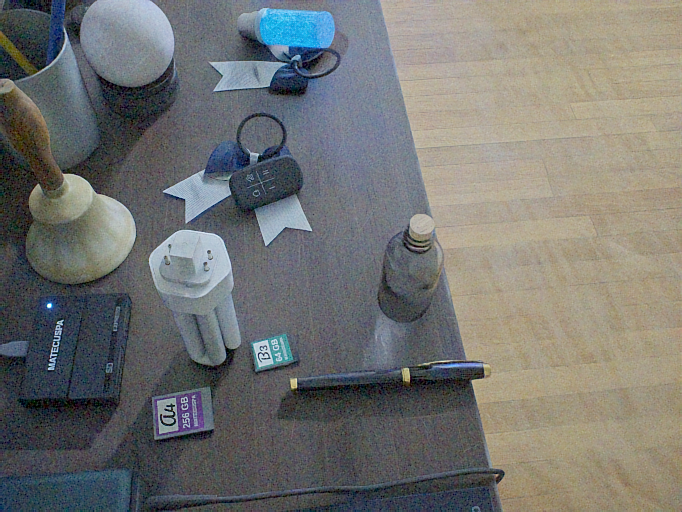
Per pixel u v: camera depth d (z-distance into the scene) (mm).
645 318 1324
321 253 510
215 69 616
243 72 613
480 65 1711
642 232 1438
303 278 497
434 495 412
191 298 363
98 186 538
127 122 577
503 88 1667
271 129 578
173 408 436
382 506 408
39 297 482
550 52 1746
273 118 558
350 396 448
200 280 365
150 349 463
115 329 453
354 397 448
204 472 419
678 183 1516
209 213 527
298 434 433
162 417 433
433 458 427
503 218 1448
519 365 1262
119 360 446
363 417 441
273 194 524
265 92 602
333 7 670
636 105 1648
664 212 1470
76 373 435
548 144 1569
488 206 1465
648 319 1323
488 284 1357
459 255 1393
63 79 487
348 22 658
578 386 1242
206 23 651
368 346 469
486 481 421
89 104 535
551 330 1304
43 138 407
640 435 1195
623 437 1192
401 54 1725
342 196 540
